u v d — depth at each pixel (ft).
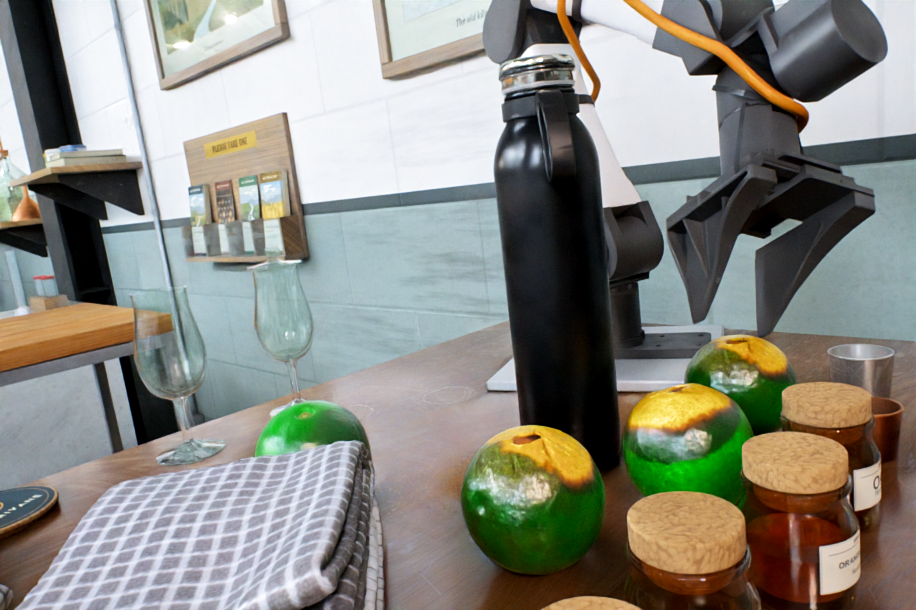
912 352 2.176
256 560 0.963
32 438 7.147
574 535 1.131
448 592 1.195
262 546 0.995
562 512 1.115
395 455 1.841
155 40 6.744
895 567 1.117
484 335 3.129
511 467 1.142
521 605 1.135
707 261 1.689
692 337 2.401
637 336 2.390
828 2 1.547
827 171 1.574
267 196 5.779
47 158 8.070
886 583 1.080
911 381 1.928
